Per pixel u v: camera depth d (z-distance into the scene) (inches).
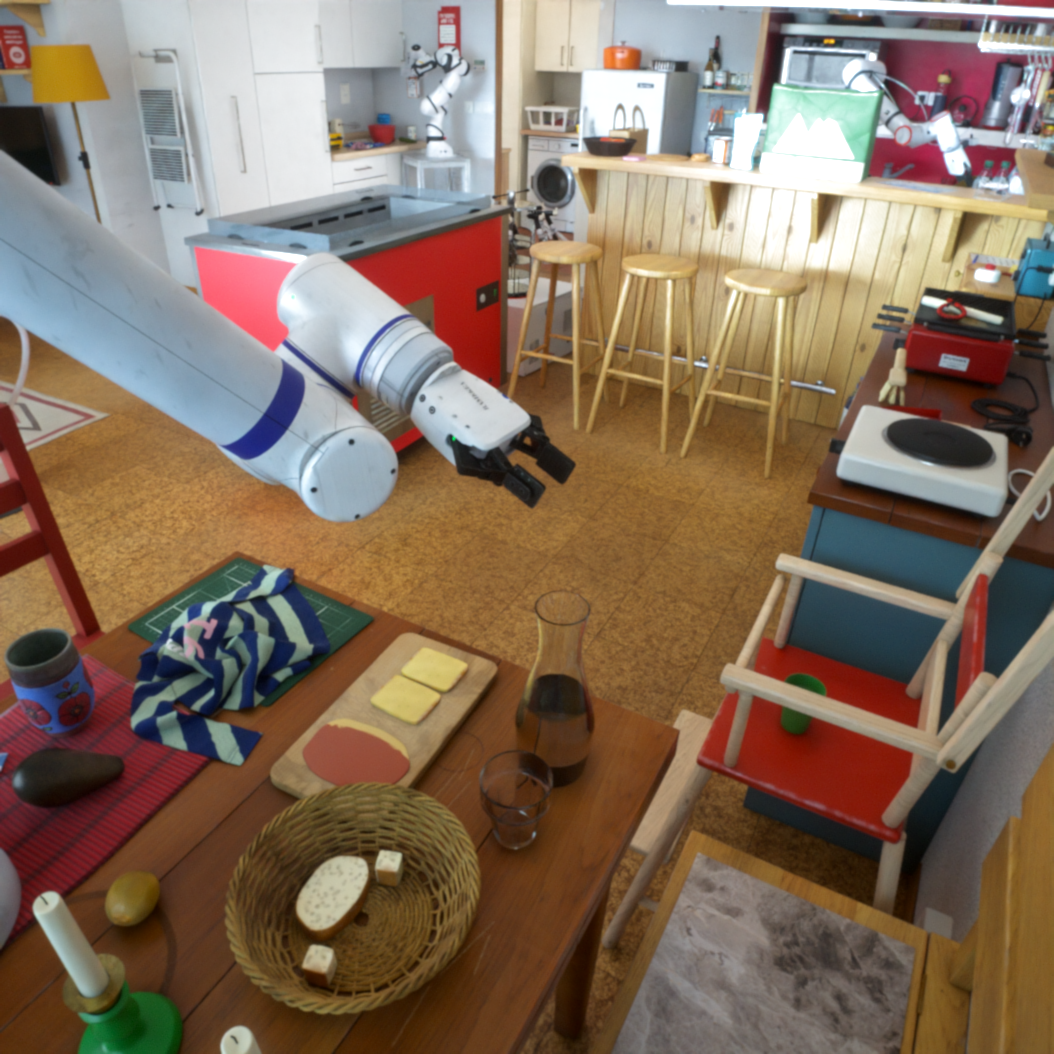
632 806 34.43
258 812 33.62
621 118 179.89
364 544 105.11
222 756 36.03
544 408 146.28
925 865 60.10
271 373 25.73
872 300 128.23
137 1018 24.17
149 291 22.37
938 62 163.45
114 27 160.99
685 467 126.80
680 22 185.37
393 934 28.87
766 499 118.32
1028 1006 25.25
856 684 52.10
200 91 161.01
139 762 35.63
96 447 128.65
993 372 68.39
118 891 28.30
